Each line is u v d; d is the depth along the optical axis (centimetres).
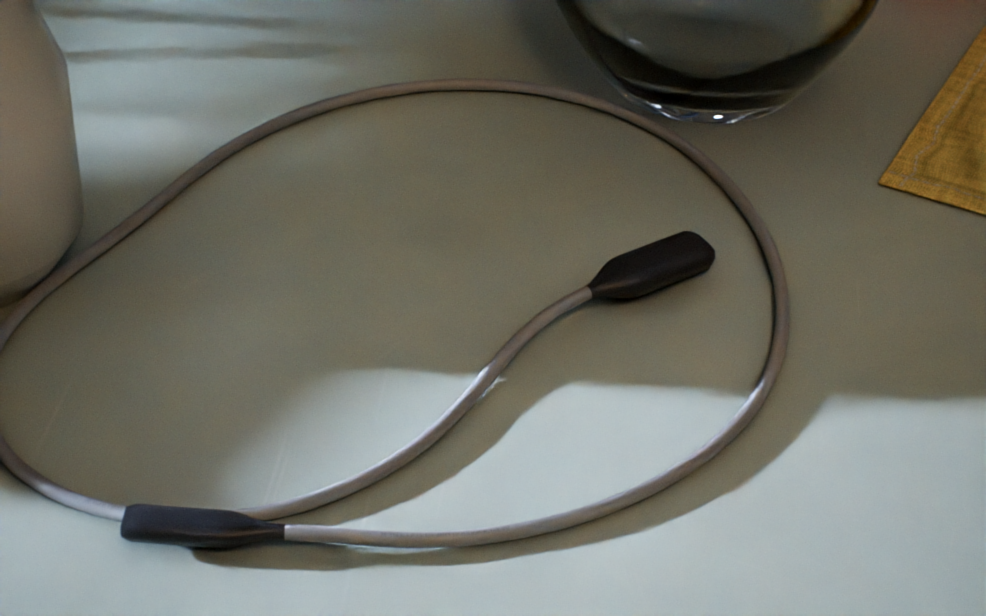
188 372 44.8
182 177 50.6
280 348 45.6
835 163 52.4
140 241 48.9
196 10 58.4
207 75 55.4
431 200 50.6
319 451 42.7
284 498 41.5
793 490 42.0
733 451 43.0
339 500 41.5
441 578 39.7
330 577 39.6
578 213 50.2
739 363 45.4
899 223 50.2
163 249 48.6
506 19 58.3
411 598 39.2
